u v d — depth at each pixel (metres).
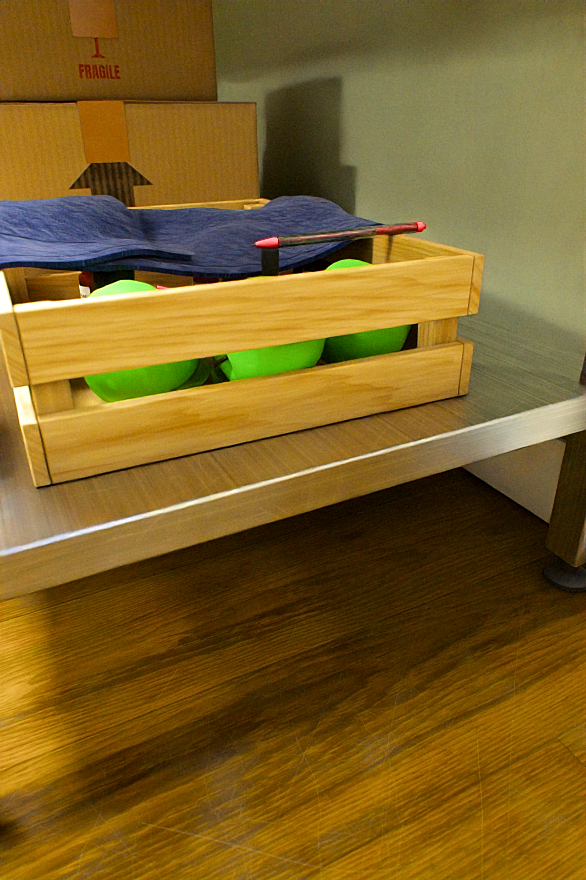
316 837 0.376
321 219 0.558
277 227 0.549
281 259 0.499
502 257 0.649
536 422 0.442
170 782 0.409
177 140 0.723
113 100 0.682
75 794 0.402
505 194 0.628
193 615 0.546
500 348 0.552
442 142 0.690
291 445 0.394
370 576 0.589
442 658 0.499
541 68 0.560
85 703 0.465
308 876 0.357
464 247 0.695
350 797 0.398
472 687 0.473
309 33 0.875
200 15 0.713
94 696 0.470
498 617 0.539
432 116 0.695
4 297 0.331
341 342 0.443
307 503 0.376
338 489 0.383
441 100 0.678
